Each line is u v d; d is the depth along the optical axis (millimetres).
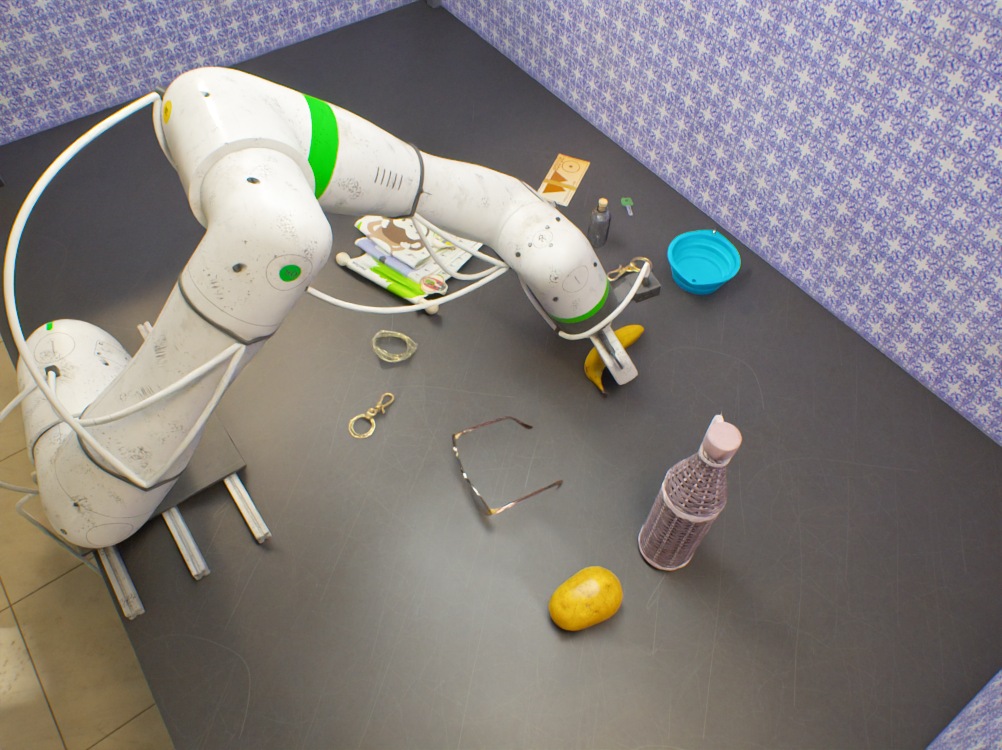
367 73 1697
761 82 1179
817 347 1248
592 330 1059
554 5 1508
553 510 1069
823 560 1030
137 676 1735
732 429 783
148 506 815
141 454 749
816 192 1195
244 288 649
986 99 913
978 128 938
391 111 1615
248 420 1152
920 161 1023
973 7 875
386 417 1158
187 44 1619
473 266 1348
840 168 1135
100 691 1715
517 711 912
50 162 1504
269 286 653
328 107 803
